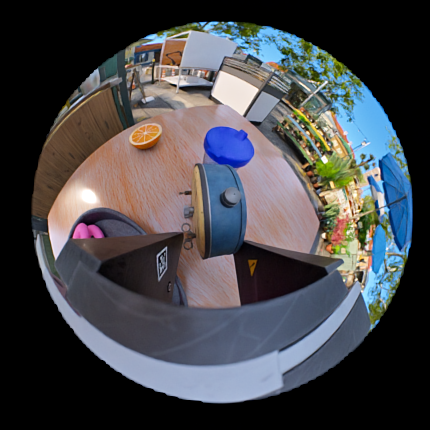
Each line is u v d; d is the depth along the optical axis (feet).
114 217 0.392
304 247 0.875
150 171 0.561
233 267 0.610
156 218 0.528
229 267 0.602
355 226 4.214
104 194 0.418
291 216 0.874
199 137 0.732
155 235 0.175
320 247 5.195
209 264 0.570
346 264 4.228
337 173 4.095
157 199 0.549
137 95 3.107
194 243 0.571
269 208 0.795
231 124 0.901
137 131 0.456
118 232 0.421
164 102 3.647
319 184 5.716
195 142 0.709
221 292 0.550
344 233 4.058
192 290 0.502
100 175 0.412
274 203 0.825
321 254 5.159
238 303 0.561
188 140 0.694
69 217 0.230
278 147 5.546
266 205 0.790
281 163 1.007
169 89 4.110
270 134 5.703
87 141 0.364
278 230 0.784
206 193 0.222
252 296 0.169
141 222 0.493
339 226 4.170
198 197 0.236
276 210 0.817
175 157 0.634
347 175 3.570
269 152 0.978
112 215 0.360
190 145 0.690
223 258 0.604
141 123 0.585
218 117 0.873
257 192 0.786
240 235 0.258
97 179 0.399
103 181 0.422
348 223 4.300
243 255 0.258
